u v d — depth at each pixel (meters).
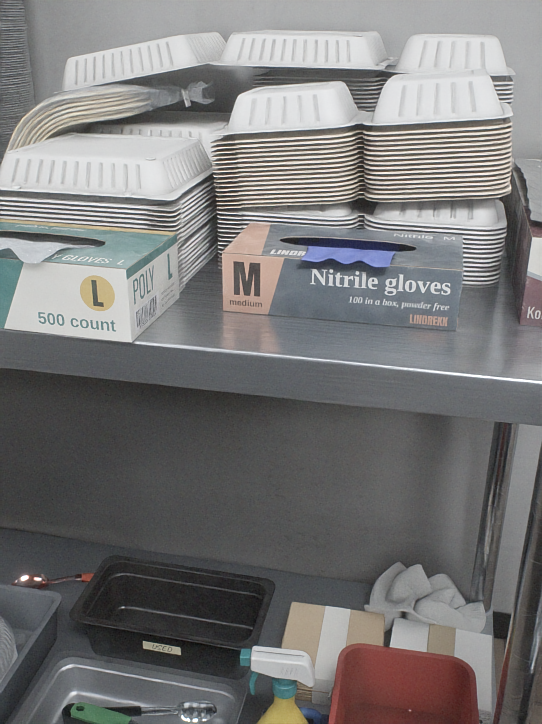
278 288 0.826
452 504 1.494
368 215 0.948
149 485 1.632
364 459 1.496
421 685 1.170
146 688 1.261
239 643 1.260
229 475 1.578
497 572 1.533
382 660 1.168
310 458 1.521
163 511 1.652
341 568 1.611
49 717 1.233
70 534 1.734
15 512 1.743
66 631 1.417
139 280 0.769
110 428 1.595
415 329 0.808
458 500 1.488
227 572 1.417
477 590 1.442
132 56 1.051
